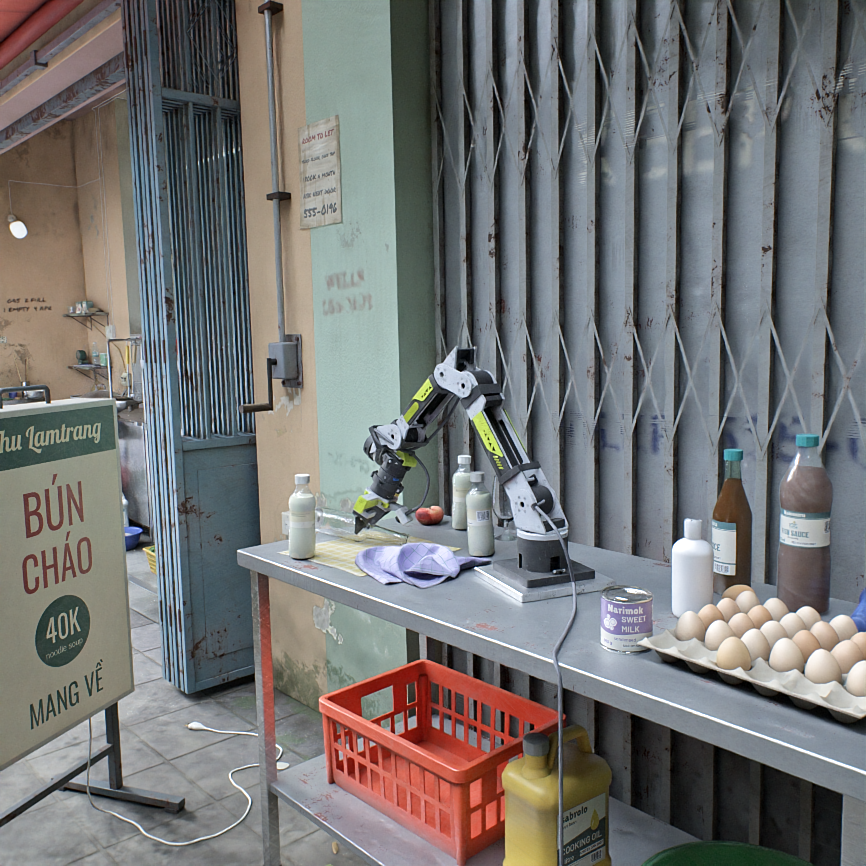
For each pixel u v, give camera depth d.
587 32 1.891
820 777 0.929
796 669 1.093
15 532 1.869
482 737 2.121
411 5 2.244
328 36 2.400
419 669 2.094
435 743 2.081
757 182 1.659
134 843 2.087
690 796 1.907
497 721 2.319
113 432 2.152
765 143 1.616
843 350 1.567
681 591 1.353
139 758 2.508
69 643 2.026
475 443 2.314
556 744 1.496
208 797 2.282
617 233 1.910
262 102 2.685
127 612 2.216
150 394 2.856
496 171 2.146
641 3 1.811
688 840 1.680
